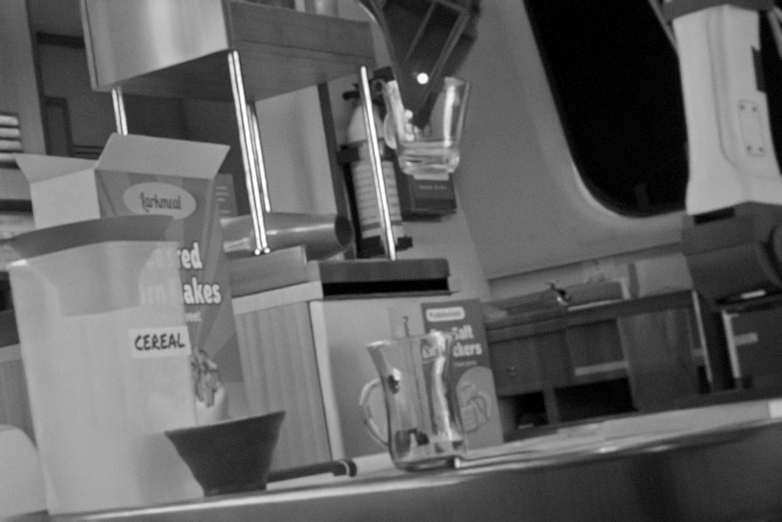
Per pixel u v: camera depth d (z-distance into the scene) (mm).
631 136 3826
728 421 1437
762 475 869
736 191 1512
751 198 1505
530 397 3572
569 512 879
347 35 2462
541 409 3596
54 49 5500
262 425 1383
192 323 1676
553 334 3386
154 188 1666
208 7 2268
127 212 1623
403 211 3814
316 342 2189
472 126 3968
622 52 3789
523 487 893
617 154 3852
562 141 3902
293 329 2208
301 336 2201
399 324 2048
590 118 3863
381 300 2291
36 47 2859
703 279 1533
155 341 1451
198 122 5880
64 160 1700
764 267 1494
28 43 2850
